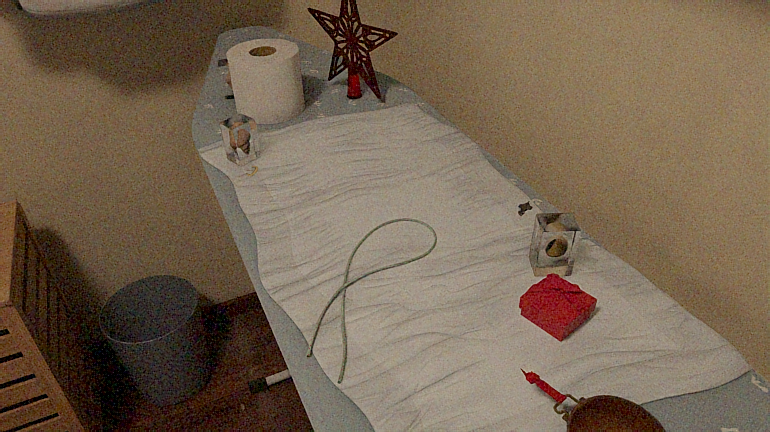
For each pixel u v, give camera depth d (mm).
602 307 585
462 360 536
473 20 970
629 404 458
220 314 1756
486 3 924
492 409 494
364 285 619
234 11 1314
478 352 543
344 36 940
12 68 1188
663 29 637
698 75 613
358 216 717
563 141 843
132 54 1271
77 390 1293
